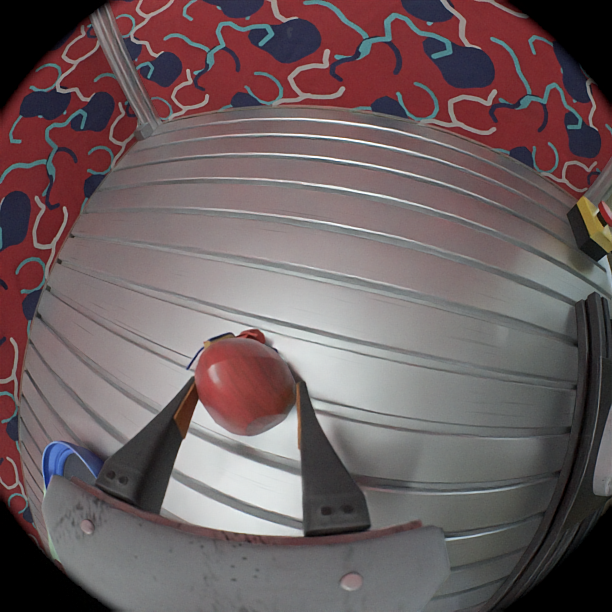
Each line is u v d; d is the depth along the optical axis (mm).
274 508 138
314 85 261
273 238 214
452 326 175
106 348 190
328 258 203
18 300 179
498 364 159
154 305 201
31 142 113
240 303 195
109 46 119
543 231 200
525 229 202
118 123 270
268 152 262
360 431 155
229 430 109
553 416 132
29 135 102
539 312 169
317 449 83
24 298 192
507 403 147
